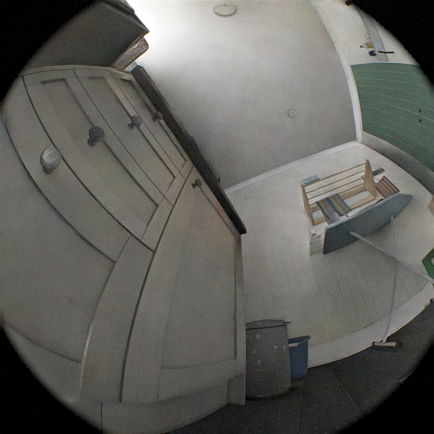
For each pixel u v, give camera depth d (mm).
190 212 433
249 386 292
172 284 266
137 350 131
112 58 231
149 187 301
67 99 111
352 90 1093
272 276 1177
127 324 144
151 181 316
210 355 261
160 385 115
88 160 172
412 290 320
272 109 1637
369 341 363
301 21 542
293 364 434
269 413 136
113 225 193
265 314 962
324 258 1018
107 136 210
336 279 842
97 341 91
